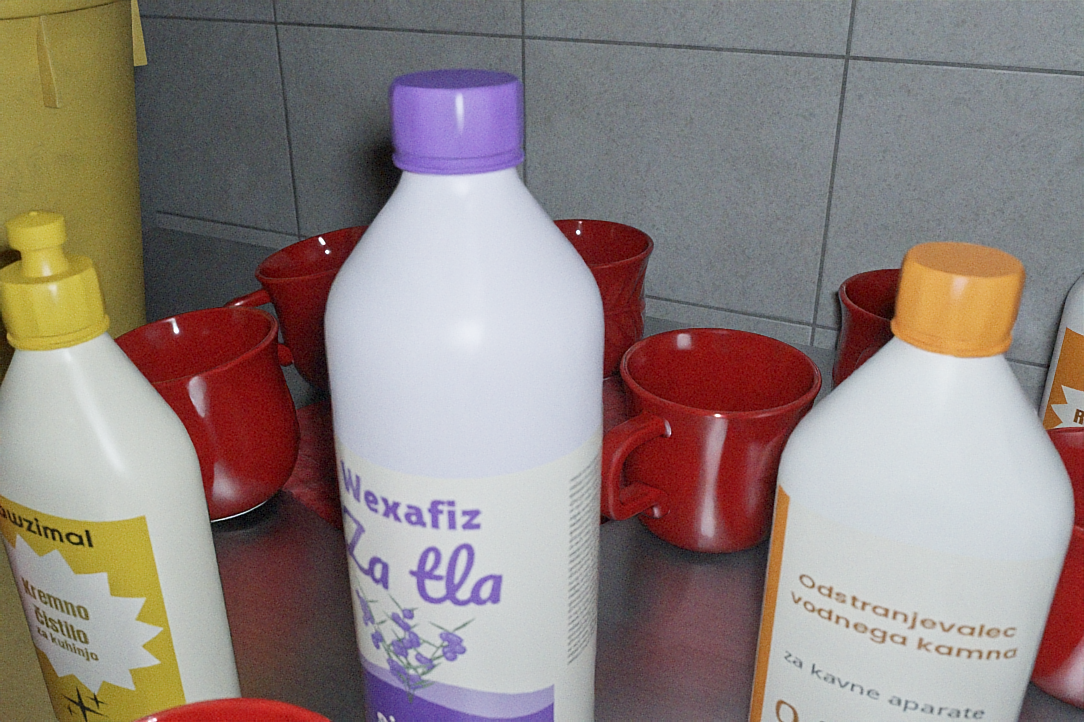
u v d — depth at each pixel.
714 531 0.463
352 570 0.302
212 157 0.962
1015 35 0.609
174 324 0.535
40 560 0.323
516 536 0.273
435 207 0.254
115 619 0.324
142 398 0.317
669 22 0.705
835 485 0.271
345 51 0.842
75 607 0.326
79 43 0.491
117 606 0.321
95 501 0.304
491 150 0.250
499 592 0.279
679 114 0.729
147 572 0.318
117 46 0.527
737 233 0.744
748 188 0.726
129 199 0.568
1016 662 0.273
